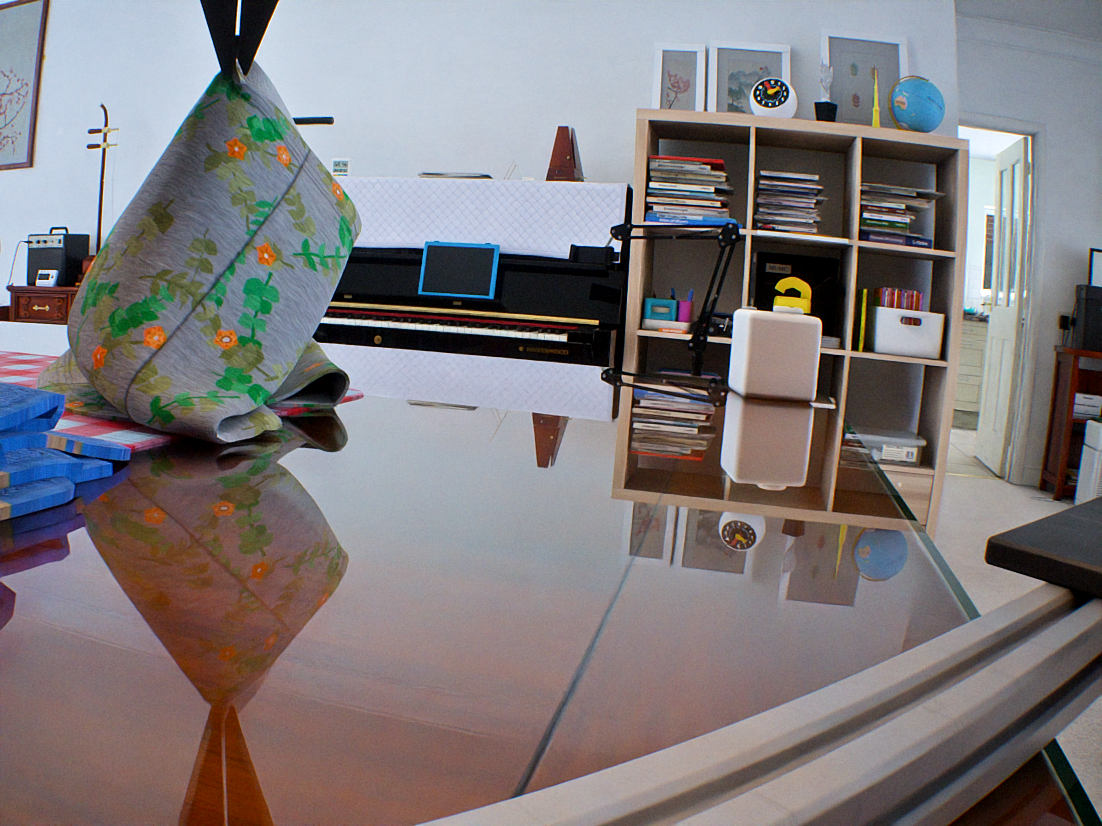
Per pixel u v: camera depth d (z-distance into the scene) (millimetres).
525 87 3331
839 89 2917
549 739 152
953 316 2586
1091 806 107
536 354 2825
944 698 105
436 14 3397
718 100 3065
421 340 2937
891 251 2723
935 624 203
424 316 3122
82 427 360
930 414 2818
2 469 238
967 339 6458
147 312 372
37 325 929
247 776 132
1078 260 4192
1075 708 129
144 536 249
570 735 151
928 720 99
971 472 4761
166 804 121
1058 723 125
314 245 427
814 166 3036
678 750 95
